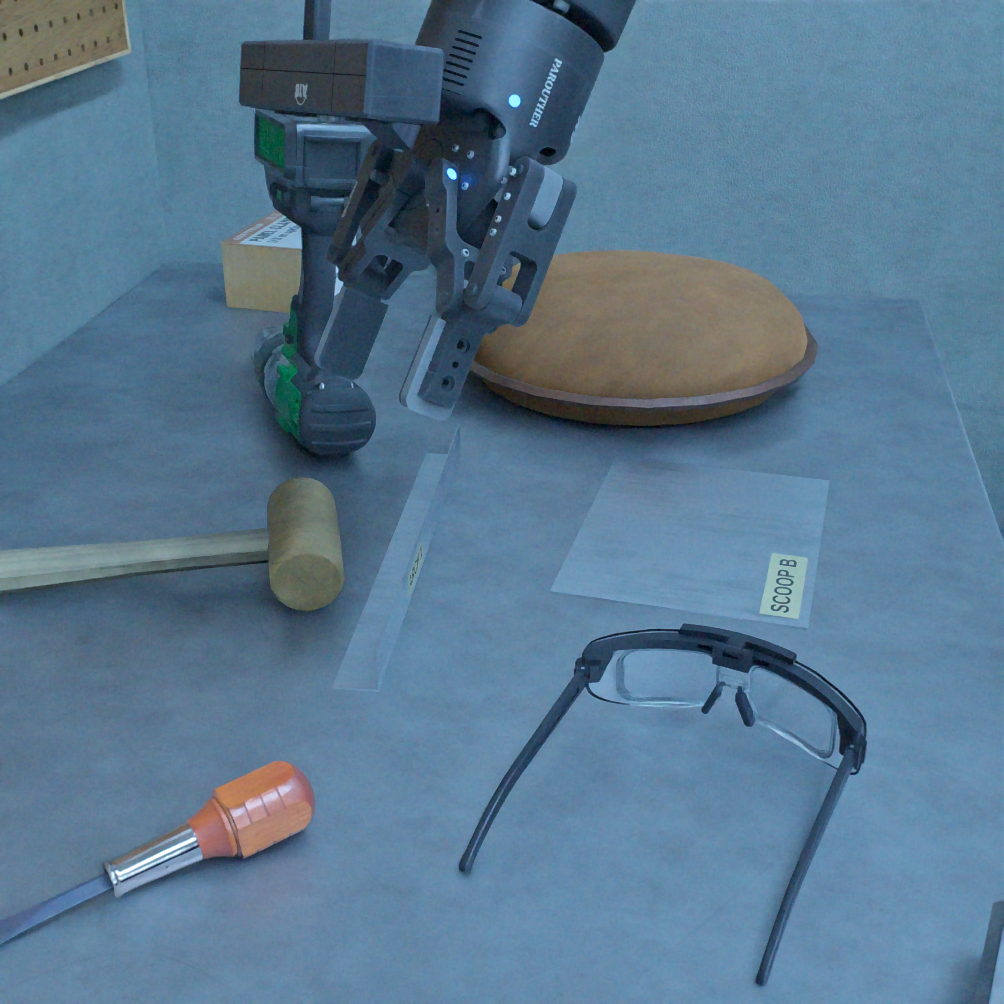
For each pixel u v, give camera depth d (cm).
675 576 81.4
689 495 91.3
